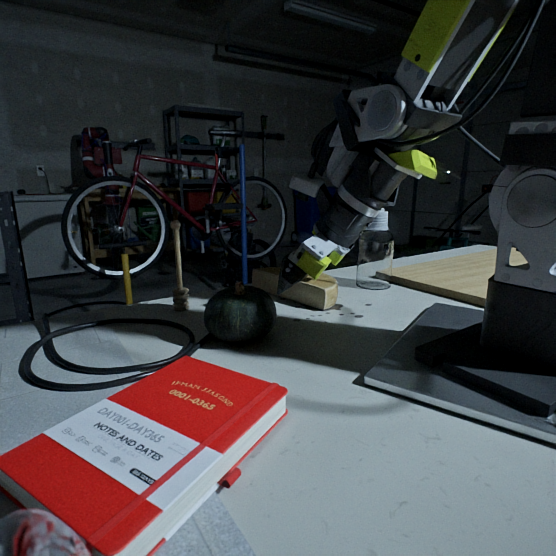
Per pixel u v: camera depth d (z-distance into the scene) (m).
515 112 4.184
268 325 0.358
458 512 0.180
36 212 3.684
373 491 0.192
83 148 3.759
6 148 3.933
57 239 3.831
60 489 0.169
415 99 0.350
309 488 0.194
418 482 0.198
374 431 0.239
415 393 0.270
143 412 0.226
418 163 0.379
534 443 0.227
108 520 0.154
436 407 0.264
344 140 0.413
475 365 0.287
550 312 0.272
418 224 5.408
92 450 0.194
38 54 3.920
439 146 4.980
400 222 5.662
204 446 0.196
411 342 0.350
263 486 0.196
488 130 4.444
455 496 0.189
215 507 0.180
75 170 4.320
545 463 0.211
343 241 0.458
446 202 5.006
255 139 5.493
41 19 3.875
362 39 4.777
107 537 0.146
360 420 0.250
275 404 0.235
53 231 3.797
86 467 0.182
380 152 0.404
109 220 3.885
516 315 0.291
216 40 4.763
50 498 0.165
